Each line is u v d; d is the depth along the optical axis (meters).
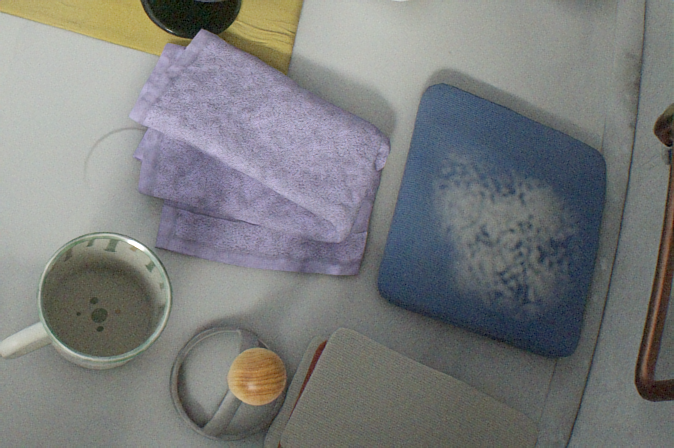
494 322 0.544
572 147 0.591
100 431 0.549
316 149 0.577
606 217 0.588
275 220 0.576
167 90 0.602
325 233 0.564
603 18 0.653
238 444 0.543
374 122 0.622
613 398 0.497
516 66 0.637
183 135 0.586
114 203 0.605
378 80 0.635
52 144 0.622
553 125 0.618
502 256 0.563
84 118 0.628
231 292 0.580
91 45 0.649
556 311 0.546
